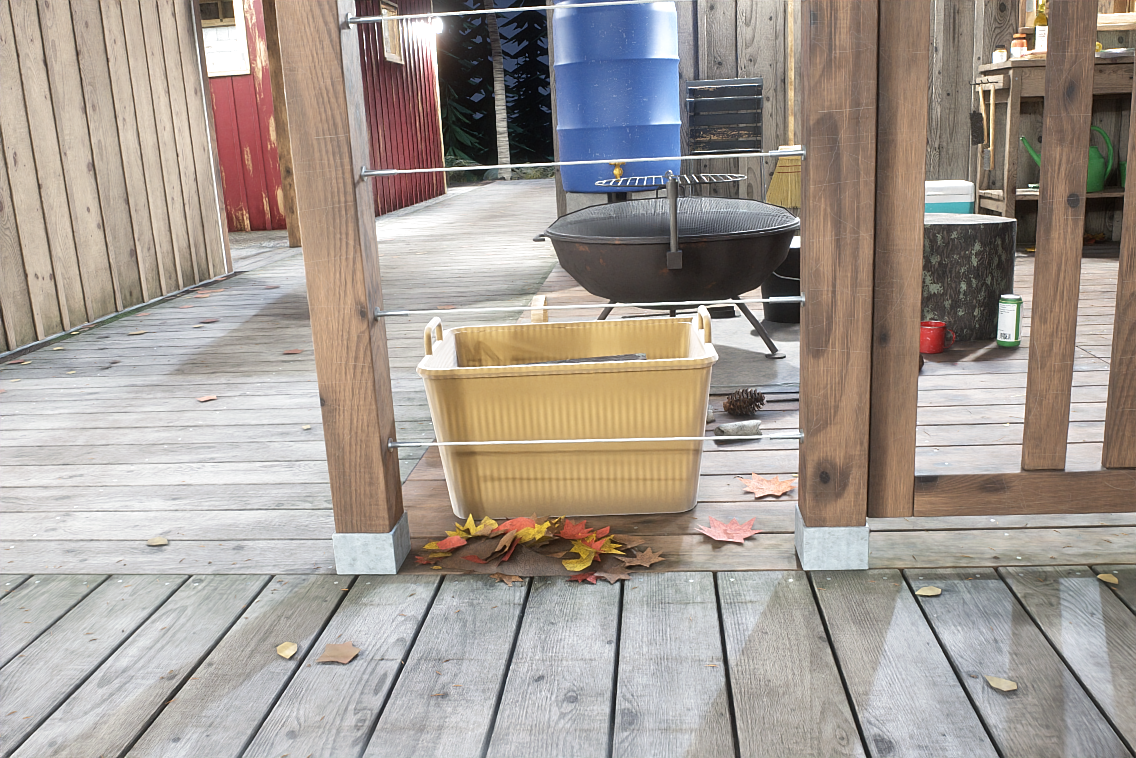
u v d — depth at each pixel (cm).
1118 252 446.1
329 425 148.5
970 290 283.7
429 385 165.4
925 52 132.9
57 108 378.8
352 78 138.9
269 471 205.2
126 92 431.5
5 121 347.3
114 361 320.0
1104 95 463.5
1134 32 458.3
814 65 129.7
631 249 257.4
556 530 155.9
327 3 132.8
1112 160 447.2
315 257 142.0
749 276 267.4
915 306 141.8
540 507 172.1
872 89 129.8
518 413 165.9
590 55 423.2
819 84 130.2
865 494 144.2
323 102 136.2
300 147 138.1
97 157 406.4
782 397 240.1
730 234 254.5
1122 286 139.6
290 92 136.3
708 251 255.6
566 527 157.7
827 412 141.5
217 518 180.5
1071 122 134.5
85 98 398.1
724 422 222.6
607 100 425.8
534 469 169.5
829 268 136.3
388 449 152.5
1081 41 131.7
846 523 145.6
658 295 266.8
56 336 375.7
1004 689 113.5
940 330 273.2
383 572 153.6
